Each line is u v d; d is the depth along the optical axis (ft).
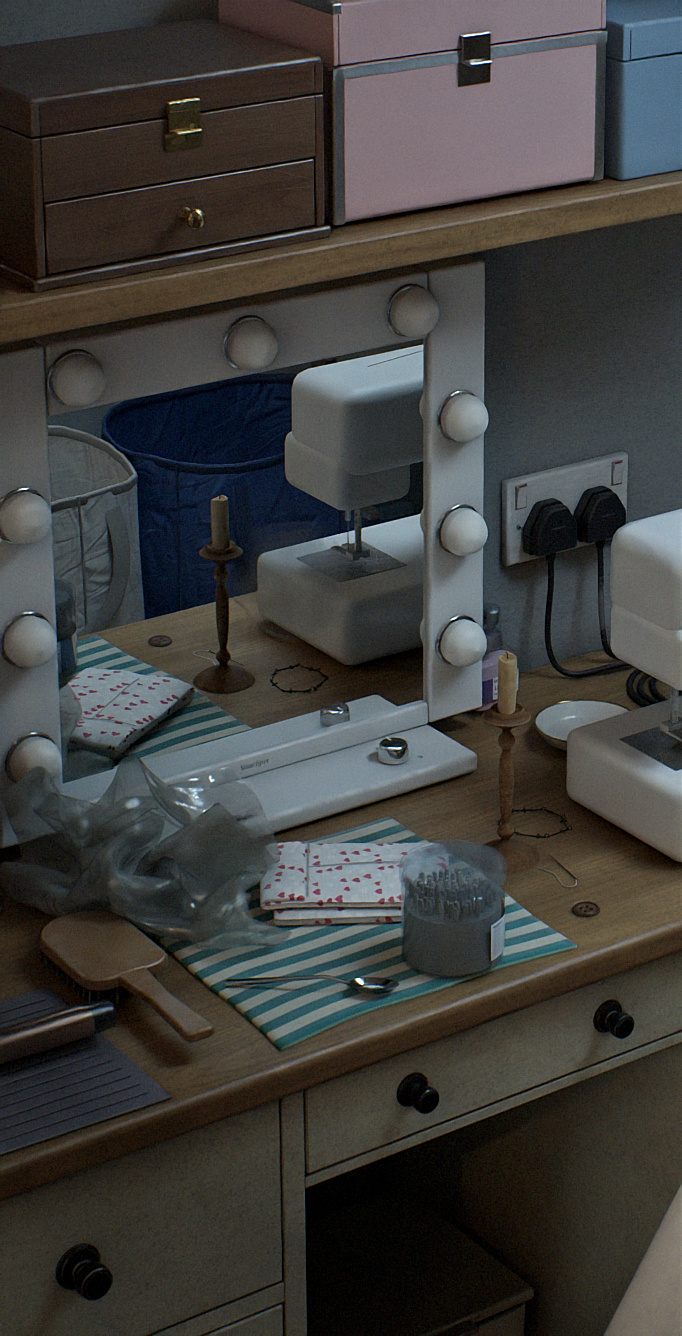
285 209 8.433
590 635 10.567
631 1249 9.568
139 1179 7.948
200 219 8.189
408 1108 8.454
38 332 7.984
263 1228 8.251
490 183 8.868
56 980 8.443
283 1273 8.350
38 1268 7.826
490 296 9.909
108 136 8.027
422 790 9.562
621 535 9.151
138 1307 8.061
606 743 9.327
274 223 8.422
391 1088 8.396
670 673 9.053
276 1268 8.317
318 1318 9.633
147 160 8.119
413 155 8.683
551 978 8.570
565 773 9.697
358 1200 10.614
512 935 8.717
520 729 9.983
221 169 8.270
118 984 8.301
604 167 9.187
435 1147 10.356
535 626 10.403
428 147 8.706
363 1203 10.215
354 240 8.521
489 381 10.000
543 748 9.858
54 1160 7.690
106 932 8.504
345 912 8.750
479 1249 9.993
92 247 8.085
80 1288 7.807
